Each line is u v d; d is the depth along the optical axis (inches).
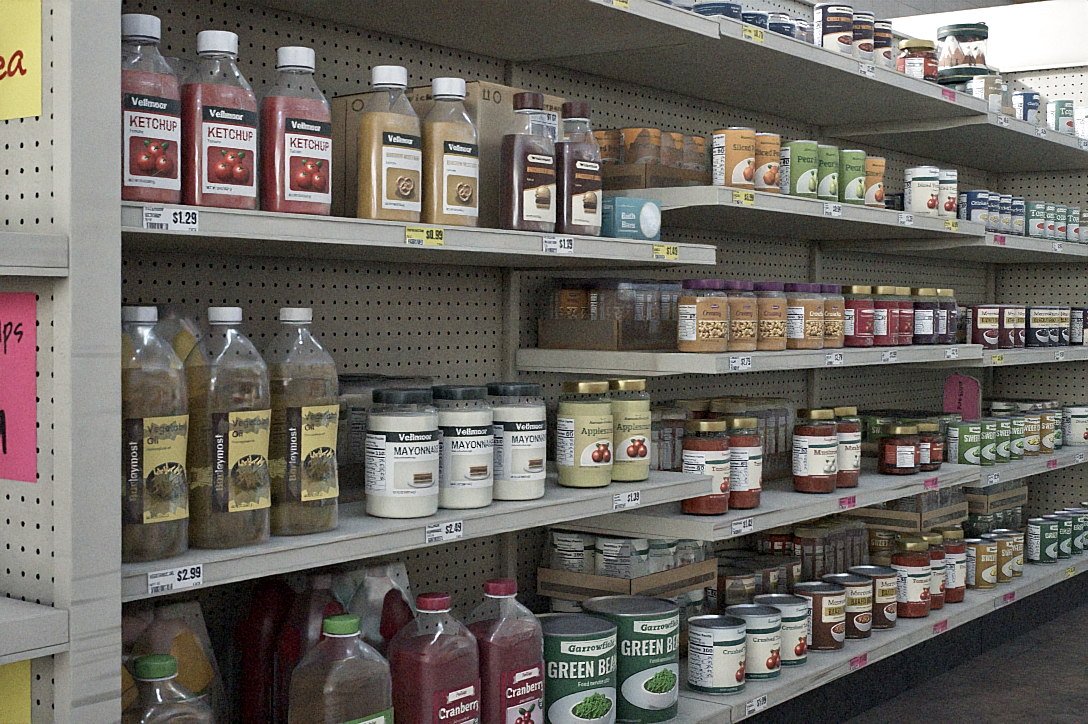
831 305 115.14
